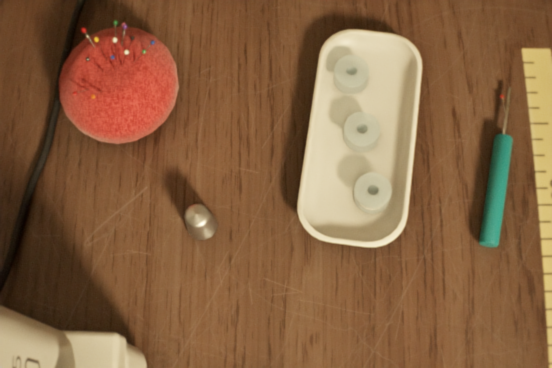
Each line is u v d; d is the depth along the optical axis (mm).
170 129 462
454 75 462
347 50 464
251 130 459
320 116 450
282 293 428
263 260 435
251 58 473
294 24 479
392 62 461
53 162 460
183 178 452
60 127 467
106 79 429
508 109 447
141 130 439
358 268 430
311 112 446
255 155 454
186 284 433
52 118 463
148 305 431
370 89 457
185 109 465
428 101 458
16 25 491
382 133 448
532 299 419
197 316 427
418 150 449
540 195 436
